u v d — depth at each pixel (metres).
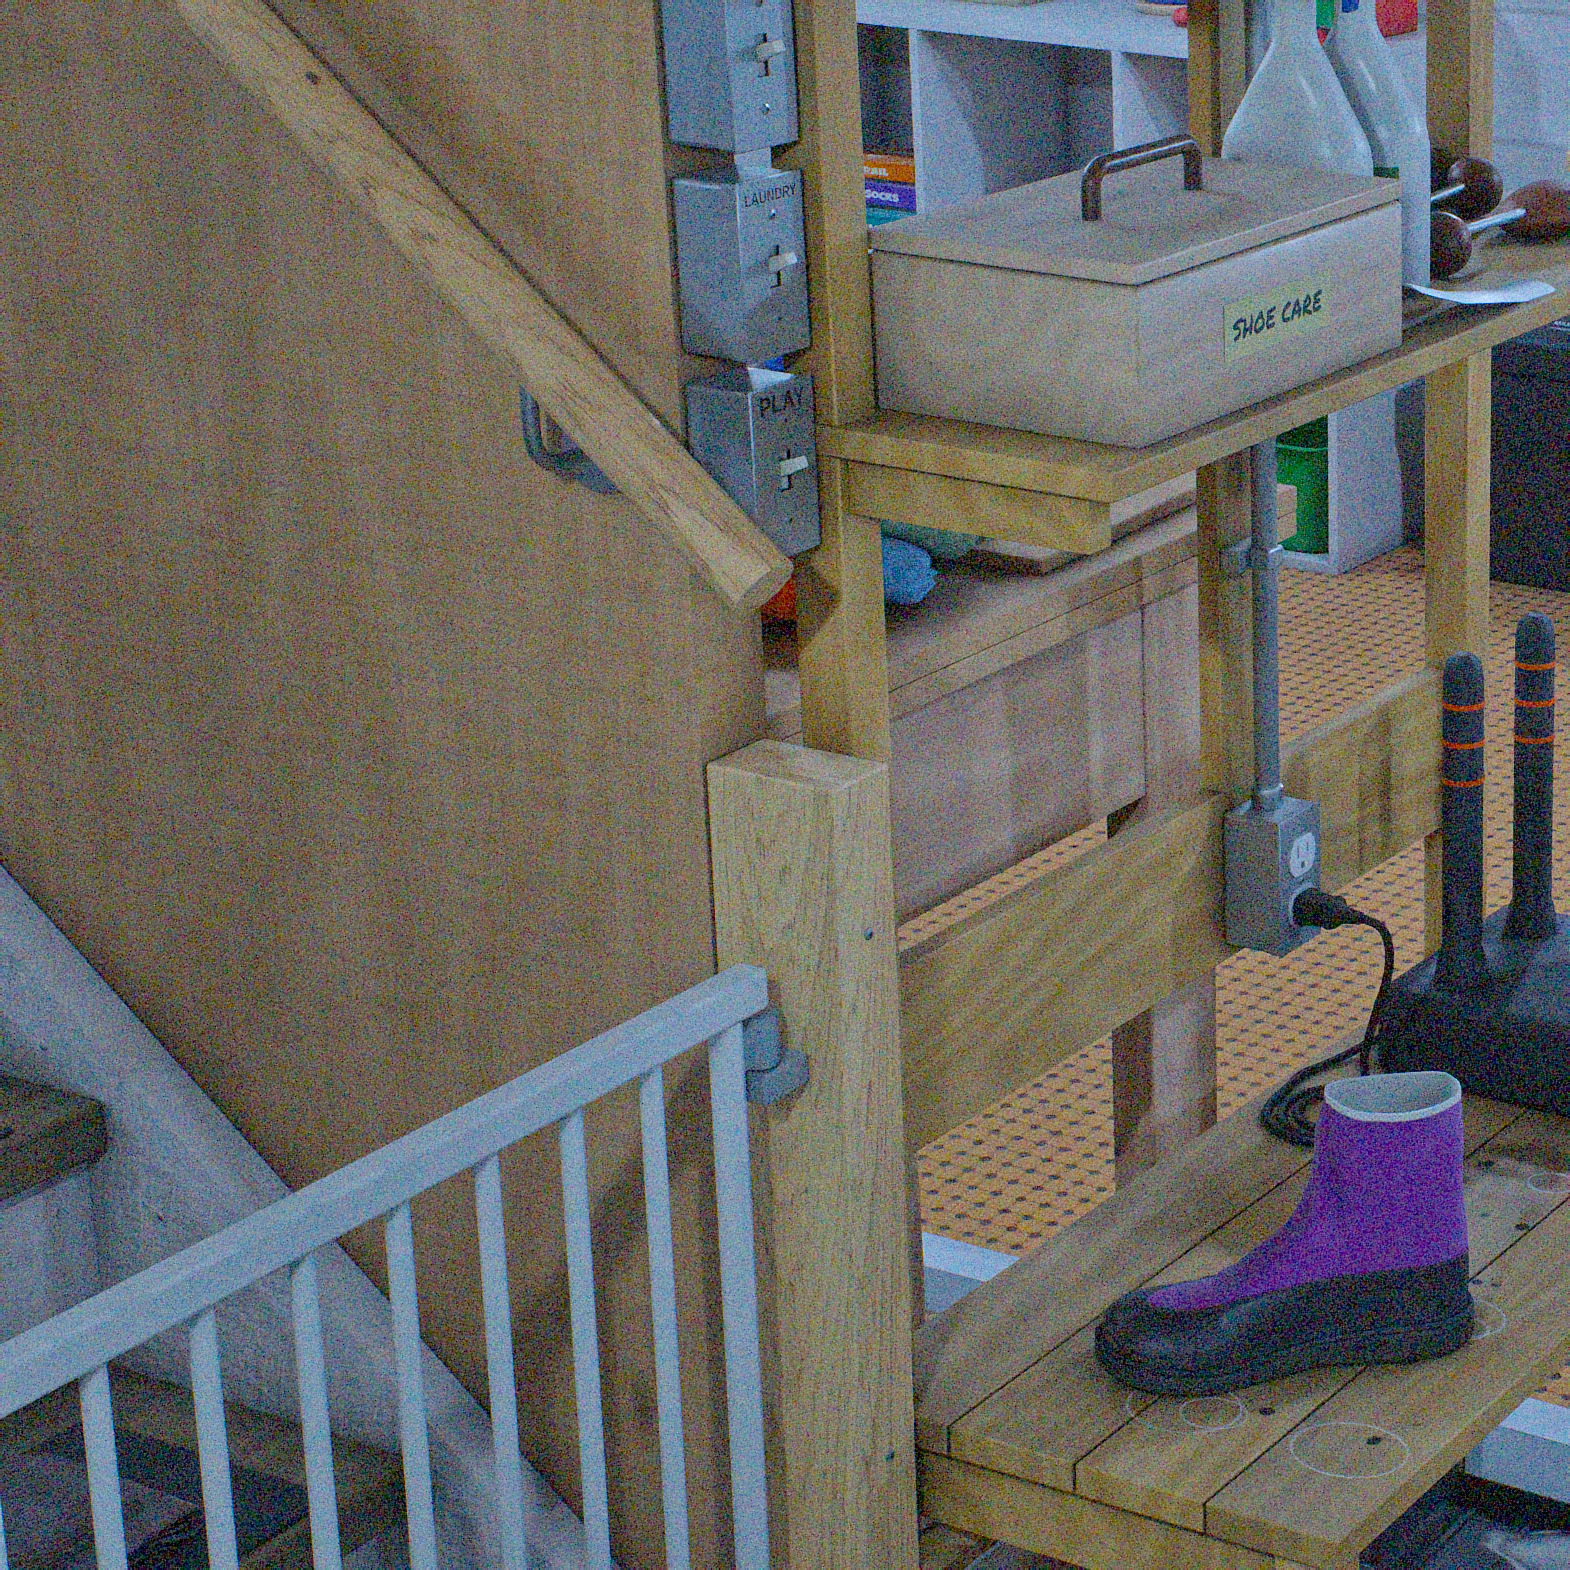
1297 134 2.463
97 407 2.415
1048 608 2.589
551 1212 2.425
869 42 6.277
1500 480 5.619
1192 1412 2.415
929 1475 2.433
